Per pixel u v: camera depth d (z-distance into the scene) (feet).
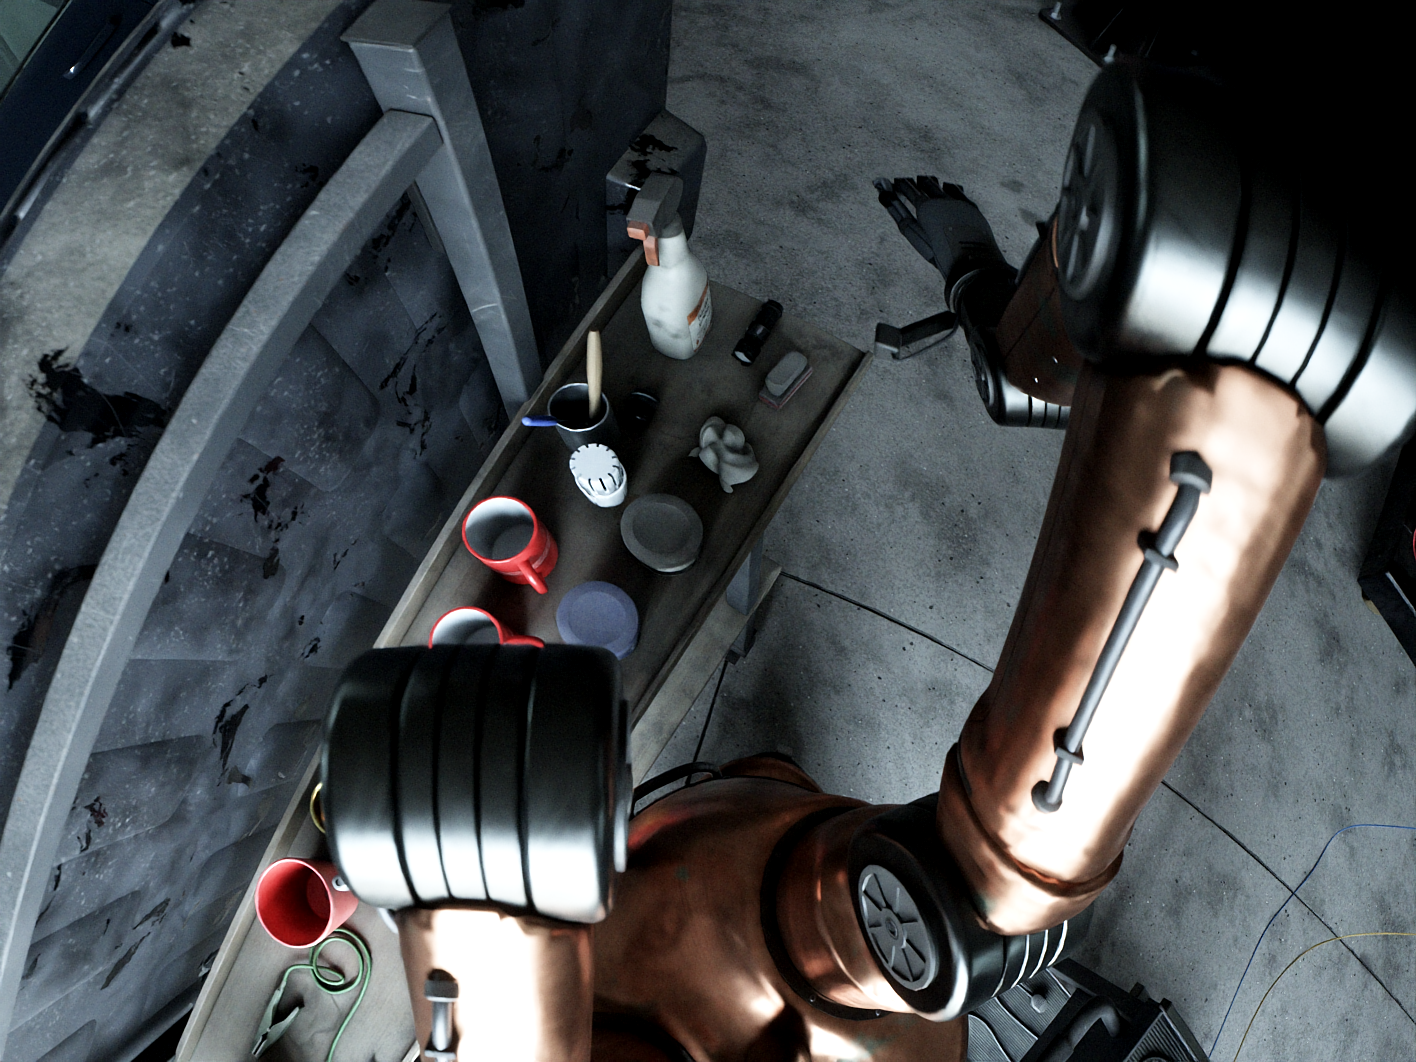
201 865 2.952
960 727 3.774
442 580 2.470
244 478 1.377
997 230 1.664
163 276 0.691
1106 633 0.395
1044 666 0.501
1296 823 2.409
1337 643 1.613
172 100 0.418
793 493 3.665
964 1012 0.967
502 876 0.721
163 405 0.972
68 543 1.069
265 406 1.195
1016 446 2.656
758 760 3.866
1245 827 2.724
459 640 2.469
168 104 0.423
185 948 3.426
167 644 1.622
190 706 1.987
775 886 1.547
